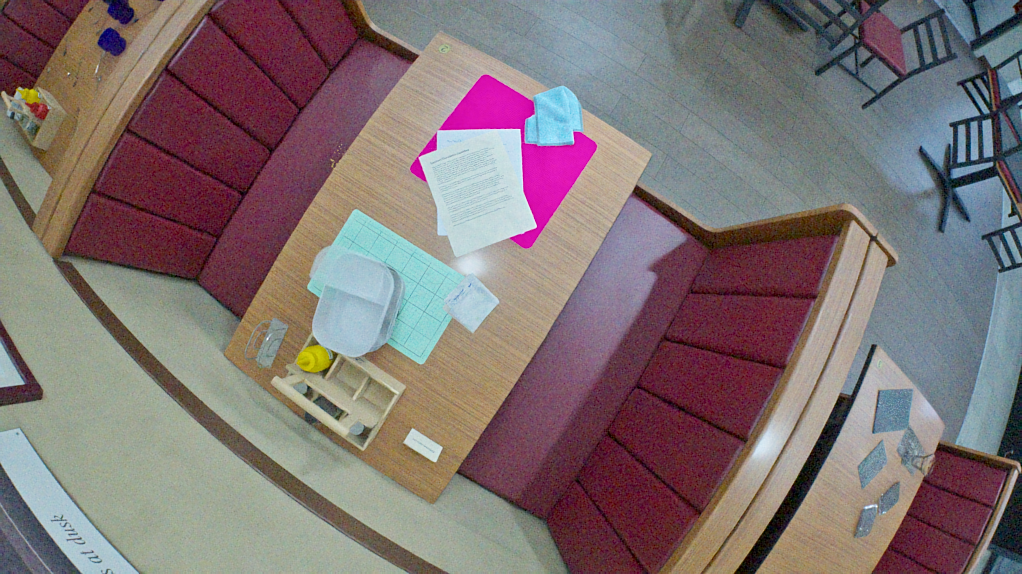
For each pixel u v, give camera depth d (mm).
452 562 783
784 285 861
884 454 978
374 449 989
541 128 1030
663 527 780
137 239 962
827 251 768
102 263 910
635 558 807
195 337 981
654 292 1292
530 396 1270
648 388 1182
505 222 1021
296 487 707
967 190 1825
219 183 1164
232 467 642
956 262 1787
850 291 697
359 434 961
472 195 1024
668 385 1093
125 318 792
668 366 1147
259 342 1005
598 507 1062
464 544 882
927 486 1124
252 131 1167
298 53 1136
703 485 757
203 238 1215
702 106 1827
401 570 666
